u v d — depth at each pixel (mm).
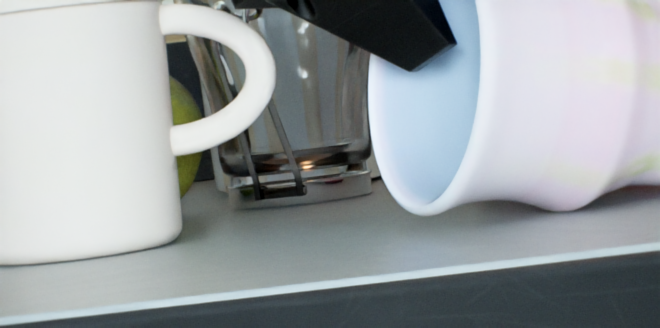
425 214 549
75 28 588
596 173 544
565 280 454
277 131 712
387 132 583
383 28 557
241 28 613
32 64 587
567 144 537
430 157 579
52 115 588
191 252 579
